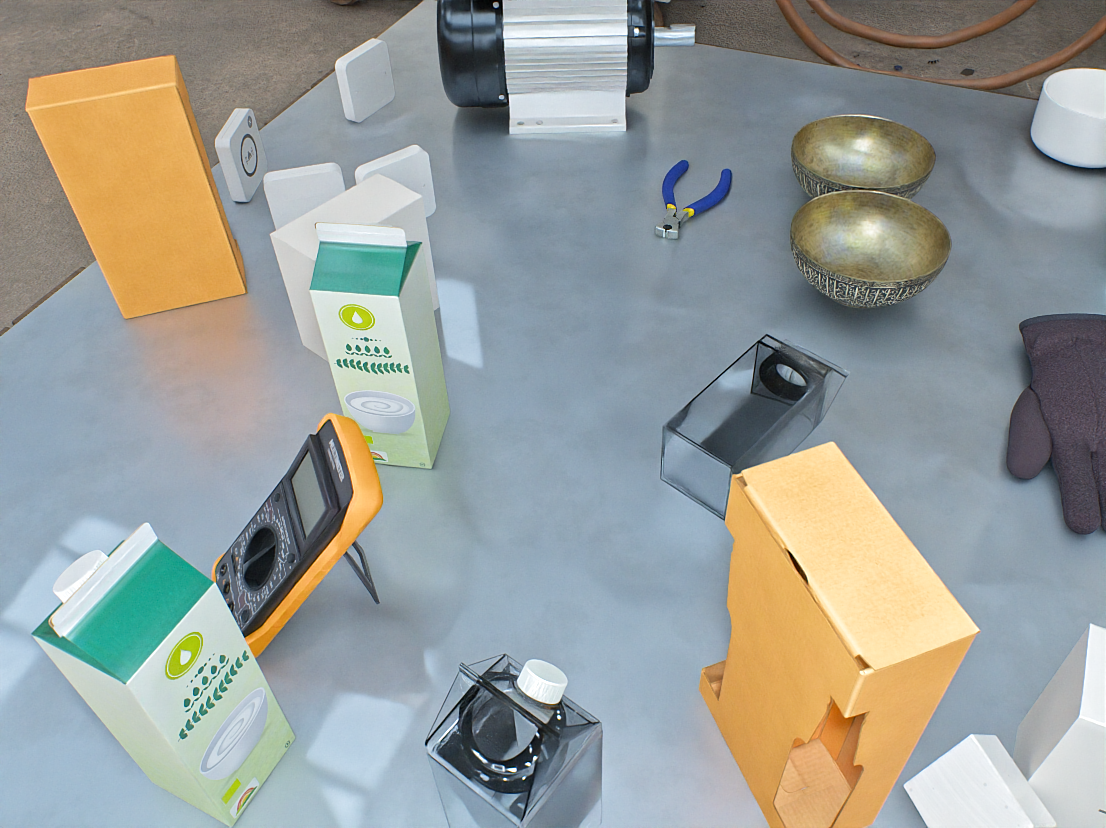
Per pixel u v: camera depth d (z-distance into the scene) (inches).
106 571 19.93
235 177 44.63
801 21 60.47
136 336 39.18
